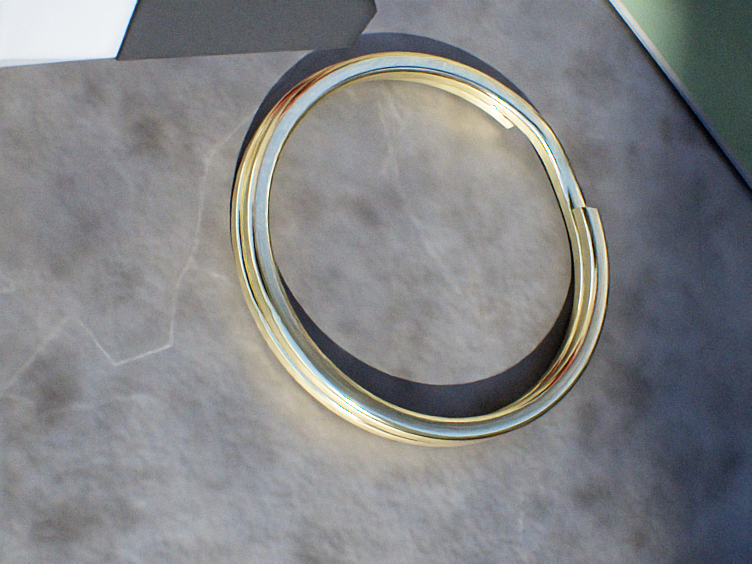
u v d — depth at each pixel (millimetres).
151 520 95
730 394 119
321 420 102
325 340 104
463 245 112
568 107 120
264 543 98
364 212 109
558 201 117
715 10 130
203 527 96
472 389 108
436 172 113
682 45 127
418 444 104
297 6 53
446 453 106
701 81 126
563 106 120
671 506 113
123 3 50
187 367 99
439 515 104
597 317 111
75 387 95
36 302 96
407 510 103
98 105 102
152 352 98
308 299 105
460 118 115
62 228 98
